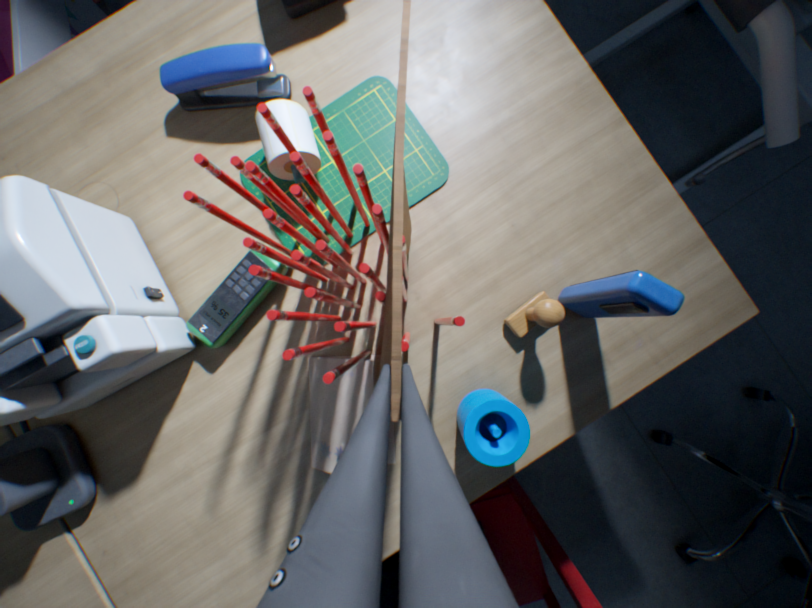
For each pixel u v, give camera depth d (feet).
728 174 3.776
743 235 3.745
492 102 1.340
